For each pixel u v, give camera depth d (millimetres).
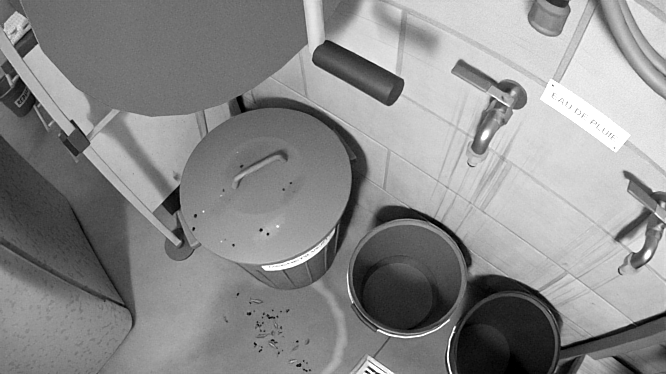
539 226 726
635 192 424
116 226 1287
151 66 292
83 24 215
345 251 1226
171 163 1154
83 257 1051
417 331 862
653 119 382
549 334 850
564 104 484
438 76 632
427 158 837
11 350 626
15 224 698
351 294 900
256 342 1099
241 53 375
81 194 1355
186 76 333
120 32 246
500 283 1021
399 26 603
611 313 730
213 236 798
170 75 316
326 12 445
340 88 861
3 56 534
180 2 276
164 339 1099
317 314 1136
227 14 327
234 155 872
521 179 671
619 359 829
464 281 911
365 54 716
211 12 310
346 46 734
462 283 911
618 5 259
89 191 1360
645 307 621
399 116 793
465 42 538
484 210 828
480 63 548
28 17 173
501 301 920
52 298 718
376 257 1101
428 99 694
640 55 272
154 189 1149
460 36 539
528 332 944
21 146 1501
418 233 1016
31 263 695
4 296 572
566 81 457
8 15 622
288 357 1077
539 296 919
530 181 656
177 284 1186
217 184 840
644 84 363
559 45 426
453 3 497
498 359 1037
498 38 490
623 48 280
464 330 1088
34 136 1523
